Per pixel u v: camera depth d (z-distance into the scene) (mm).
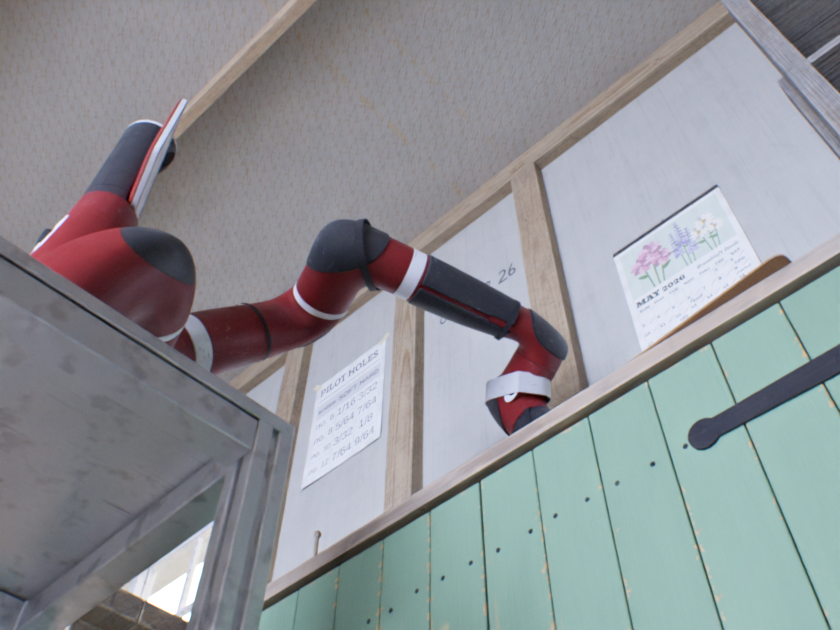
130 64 2290
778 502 721
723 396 833
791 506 708
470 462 1035
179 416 708
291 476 2328
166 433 774
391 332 2448
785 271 866
